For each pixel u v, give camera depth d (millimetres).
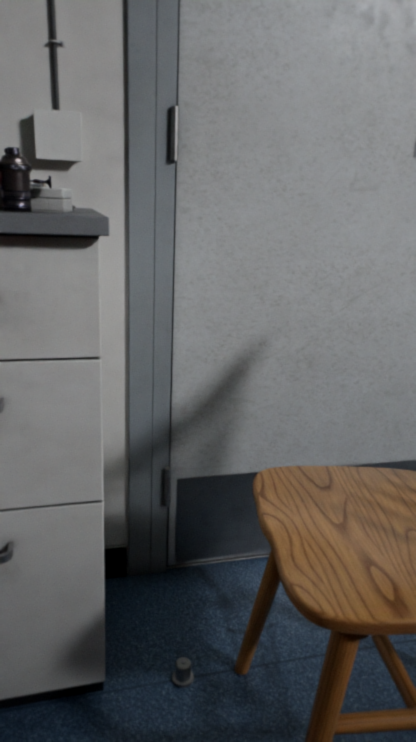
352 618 683
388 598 720
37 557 920
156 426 1342
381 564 790
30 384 834
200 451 1404
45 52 1075
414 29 1230
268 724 1062
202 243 1252
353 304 1388
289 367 1396
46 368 833
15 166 758
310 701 1114
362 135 1269
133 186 1171
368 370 1454
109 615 1313
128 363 1292
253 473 1459
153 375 1303
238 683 1147
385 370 1467
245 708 1093
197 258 1259
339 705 757
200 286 1280
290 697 1121
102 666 1015
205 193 1222
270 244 1291
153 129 1148
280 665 1195
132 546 1423
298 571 771
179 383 1337
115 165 1162
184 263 1256
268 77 1185
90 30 1082
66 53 1083
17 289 791
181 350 1314
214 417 1386
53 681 998
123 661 1188
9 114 1090
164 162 1172
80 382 852
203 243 1253
